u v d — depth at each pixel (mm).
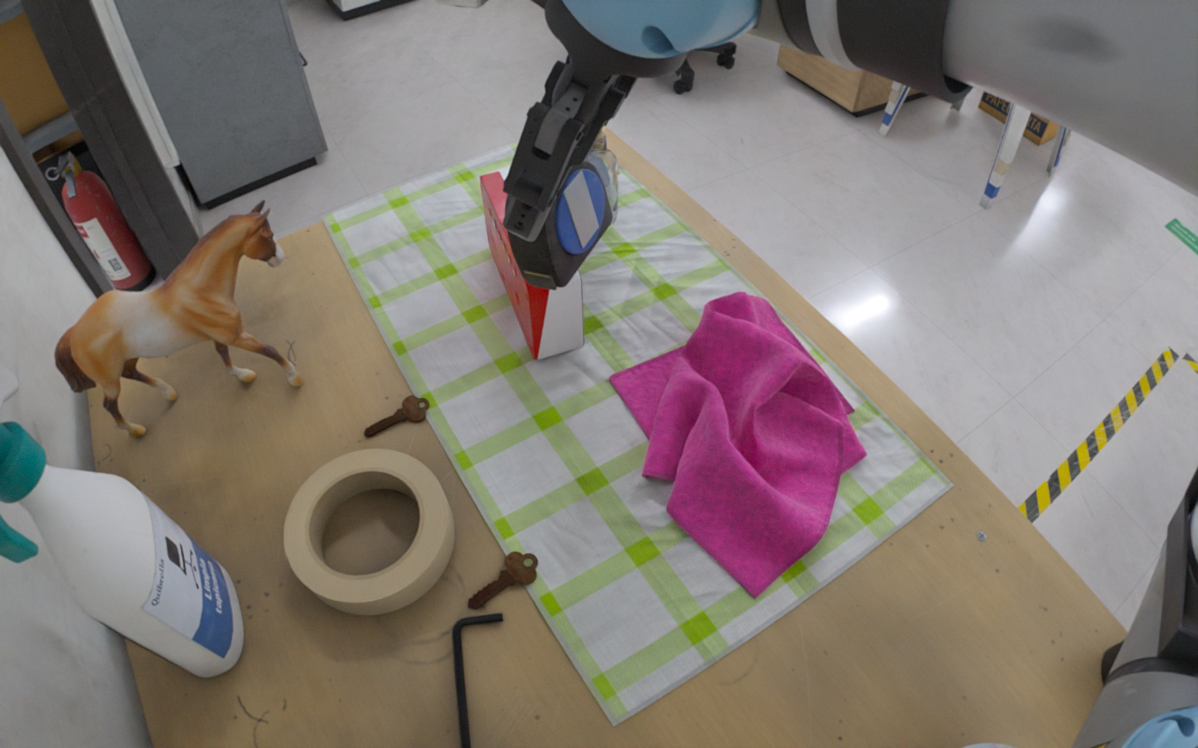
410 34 2680
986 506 453
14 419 397
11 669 270
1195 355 1586
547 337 509
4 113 511
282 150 1956
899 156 2101
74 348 402
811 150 2100
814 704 375
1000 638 393
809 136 2153
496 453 483
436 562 414
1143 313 1683
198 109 1700
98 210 1501
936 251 1810
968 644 392
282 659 389
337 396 515
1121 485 1341
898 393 515
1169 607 223
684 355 528
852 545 438
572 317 501
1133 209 2001
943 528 444
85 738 306
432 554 410
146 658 382
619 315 563
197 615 340
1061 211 1961
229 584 405
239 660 387
